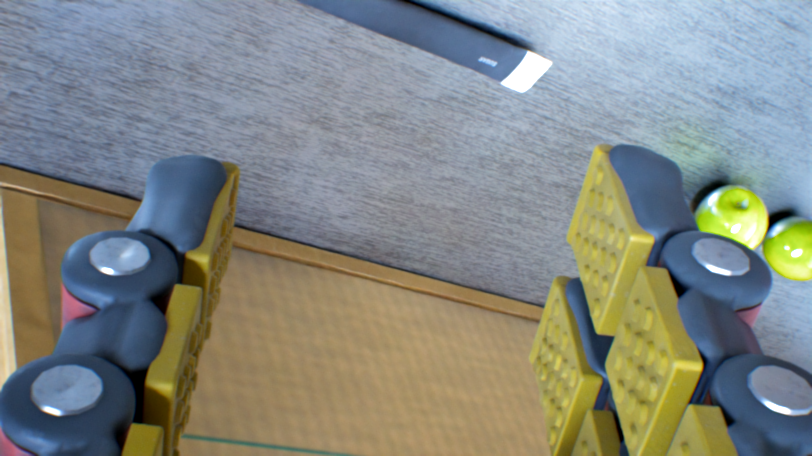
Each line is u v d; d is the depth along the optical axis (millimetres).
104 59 258
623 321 149
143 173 288
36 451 120
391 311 332
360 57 281
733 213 355
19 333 239
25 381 125
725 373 128
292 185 309
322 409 283
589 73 310
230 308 287
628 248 152
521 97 309
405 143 309
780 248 383
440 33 274
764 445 120
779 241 383
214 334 277
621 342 147
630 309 145
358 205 323
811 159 375
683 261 146
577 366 168
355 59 281
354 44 277
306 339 298
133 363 131
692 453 121
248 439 260
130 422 126
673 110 333
